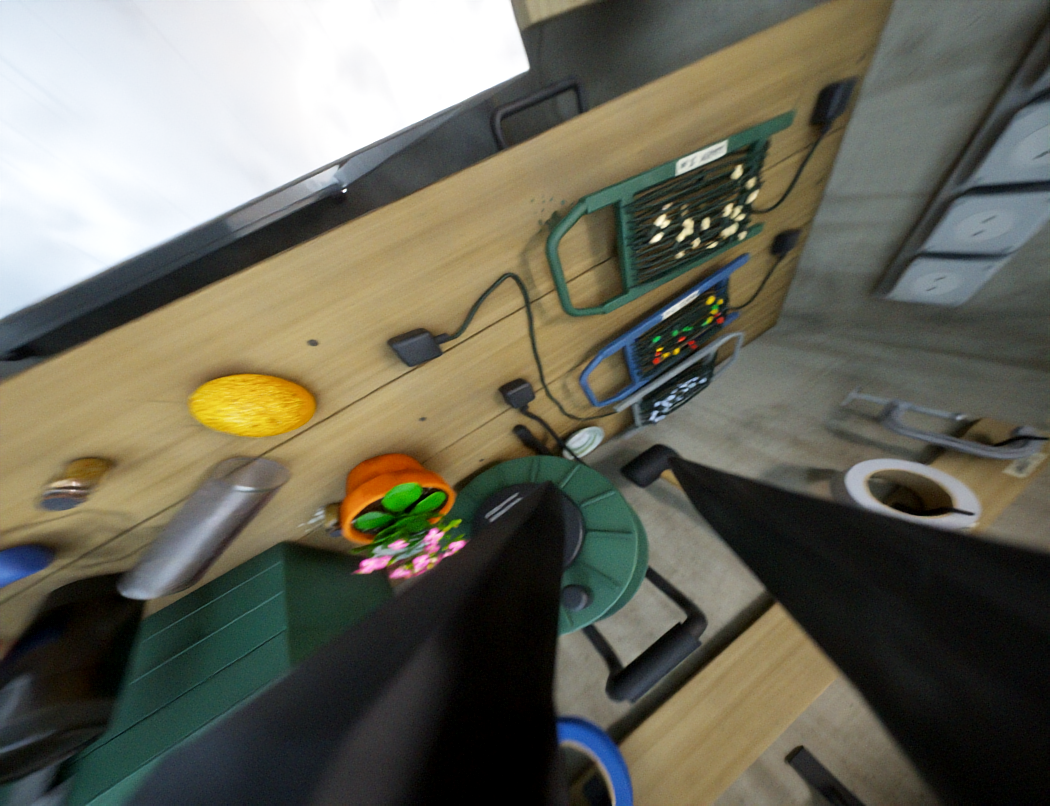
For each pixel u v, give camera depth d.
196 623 0.316
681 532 0.499
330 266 0.230
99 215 0.161
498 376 0.387
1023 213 0.369
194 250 0.599
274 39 0.155
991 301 0.476
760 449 0.554
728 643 0.383
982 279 0.434
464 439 0.427
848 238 0.534
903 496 0.425
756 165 0.342
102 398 0.210
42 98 0.135
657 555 0.486
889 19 0.356
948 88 0.364
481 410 0.409
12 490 0.216
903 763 0.295
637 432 0.637
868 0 0.326
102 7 0.130
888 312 0.579
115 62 0.138
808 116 0.384
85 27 0.131
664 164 0.285
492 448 0.473
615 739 0.364
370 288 0.253
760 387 0.647
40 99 0.135
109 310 0.726
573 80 0.326
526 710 0.050
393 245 0.242
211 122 0.161
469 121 0.850
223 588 0.340
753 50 0.295
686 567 0.463
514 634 0.054
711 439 0.598
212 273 0.775
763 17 0.415
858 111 0.422
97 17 0.131
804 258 0.604
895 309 0.568
